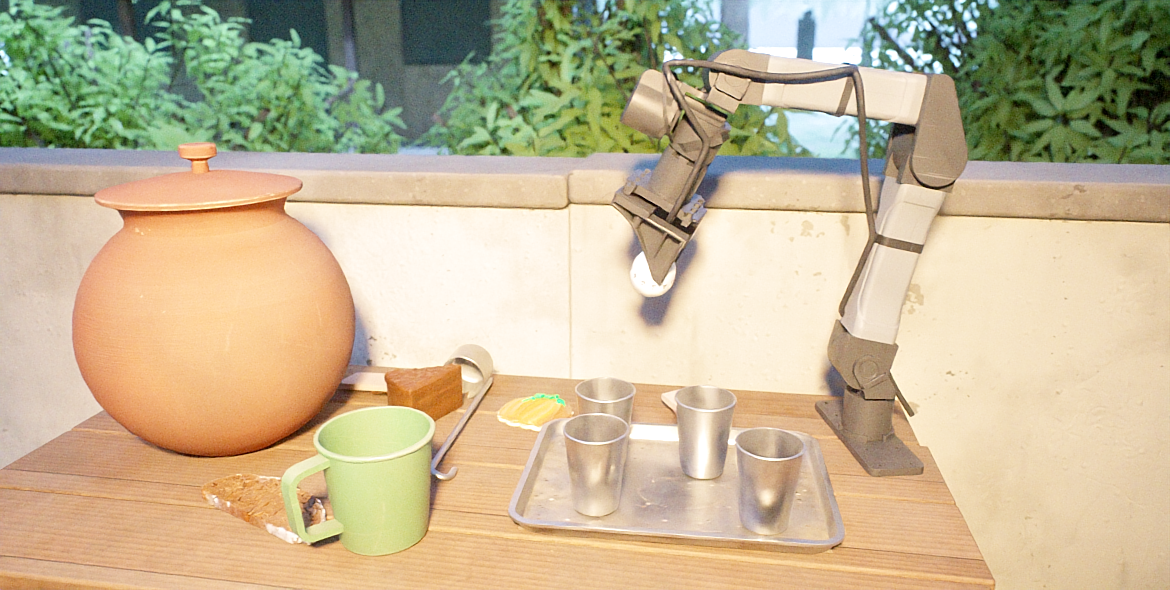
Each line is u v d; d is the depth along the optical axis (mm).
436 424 1103
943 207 1156
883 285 973
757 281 1252
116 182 1370
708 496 920
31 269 1475
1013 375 1228
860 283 995
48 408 1566
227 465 994
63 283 1473
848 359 993
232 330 889
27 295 1494
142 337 871
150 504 909
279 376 930
